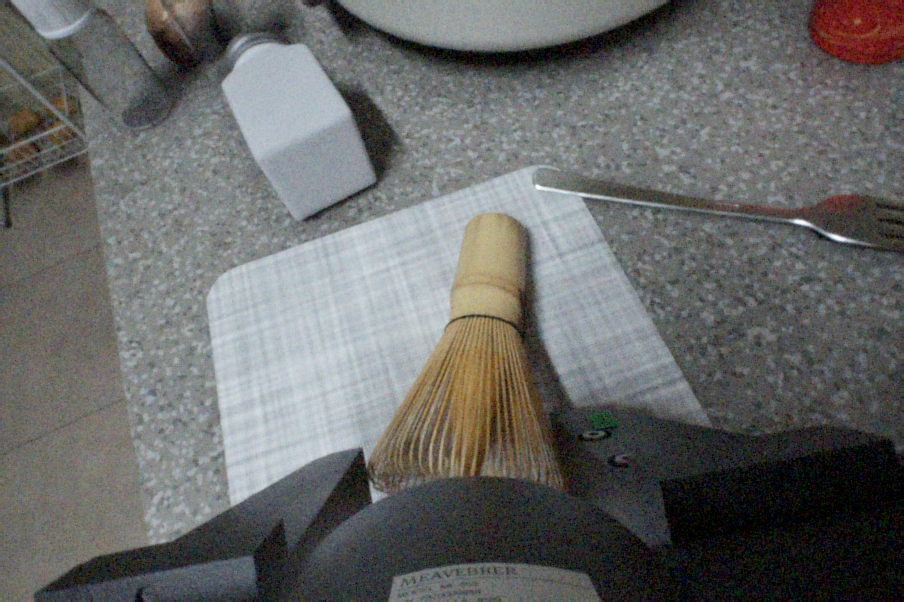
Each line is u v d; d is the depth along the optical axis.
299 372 0.204
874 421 0.172
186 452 0.197
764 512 0.070
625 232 0.215
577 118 0.245
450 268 0.216
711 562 0.059
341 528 0.058
